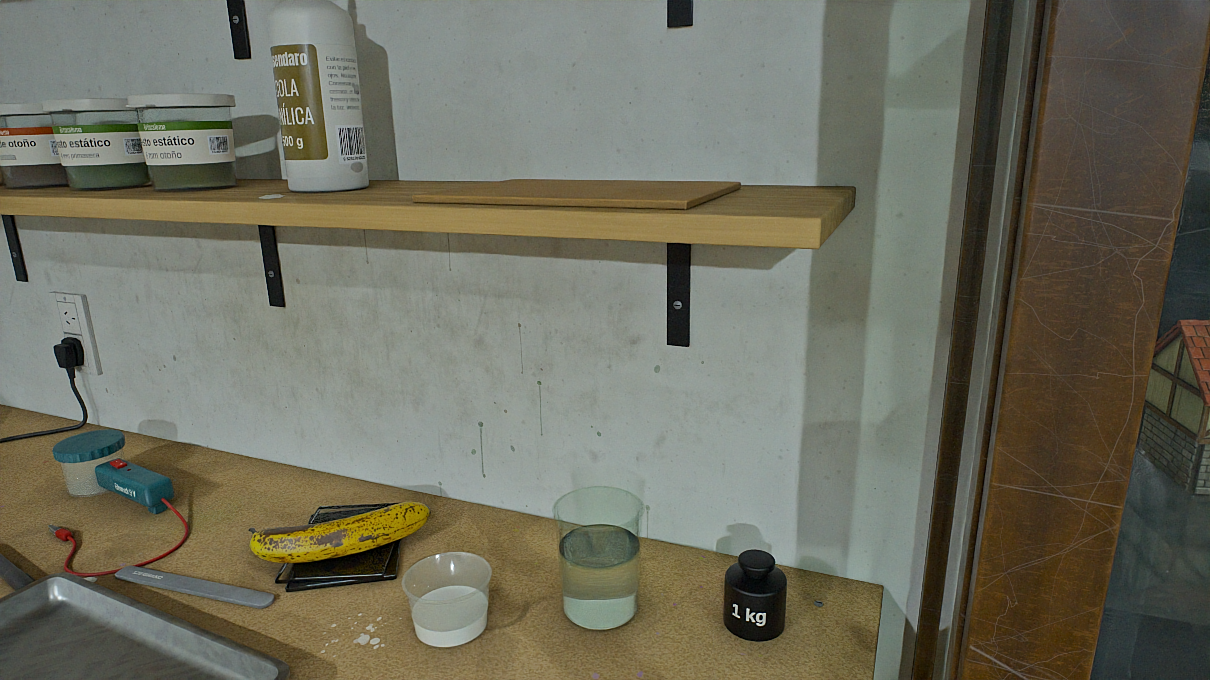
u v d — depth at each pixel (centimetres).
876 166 60.5
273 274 88.5
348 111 65.3
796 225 43.1
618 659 60.4
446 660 60.6
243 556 75.9
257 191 68.9
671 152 66.7
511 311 77.7
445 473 87.0
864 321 64.1
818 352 66.3
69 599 68.1
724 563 73.1
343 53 64.1
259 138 84.8
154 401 104.8
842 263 63.5
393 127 77.4
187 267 94.9
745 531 73.8
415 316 82.7
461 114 73.9
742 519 73.6
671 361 72.1
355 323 86.4
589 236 48.4
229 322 94.6
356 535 72.8
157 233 95.5
